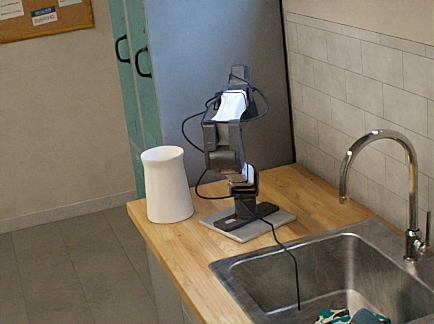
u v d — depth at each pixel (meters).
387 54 1.763
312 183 2.277
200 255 1.891
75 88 4.351
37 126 4.337
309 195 2.188
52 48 4.231
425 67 1.616
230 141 1.749
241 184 1.977
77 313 3.418
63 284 3.718
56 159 4.438
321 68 2.136
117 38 2.691
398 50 1.710
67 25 4.211
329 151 2.210
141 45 2.319
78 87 4.356
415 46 1.635
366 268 1.867
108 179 4.594
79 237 4.266
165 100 2.269
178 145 2.328
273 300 1.889
